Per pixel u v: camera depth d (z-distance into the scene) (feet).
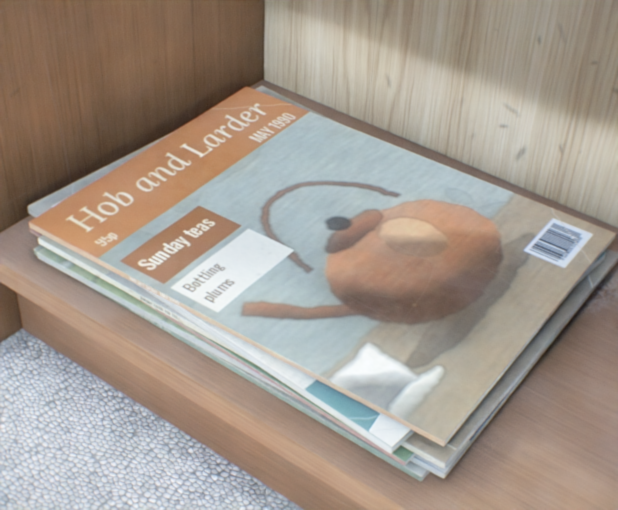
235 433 2.048
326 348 1.822
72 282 2.091
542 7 2.156
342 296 1.934
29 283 2.093
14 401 2.227
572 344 2.005
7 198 2.190
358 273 1.987
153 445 2.148
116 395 2.252
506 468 1.763
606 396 1.902
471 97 2.377
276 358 1.827
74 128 2.265
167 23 2.367
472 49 2.312
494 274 2.001
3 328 2.345
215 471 2.102
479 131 2.410
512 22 2.217
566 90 2.218
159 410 2.189
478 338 1.860
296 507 2.040
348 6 2.465
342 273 1.986
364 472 1.745
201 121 2.386
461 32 2.307
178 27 2.403
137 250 2.012
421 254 2.040
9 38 2.019
